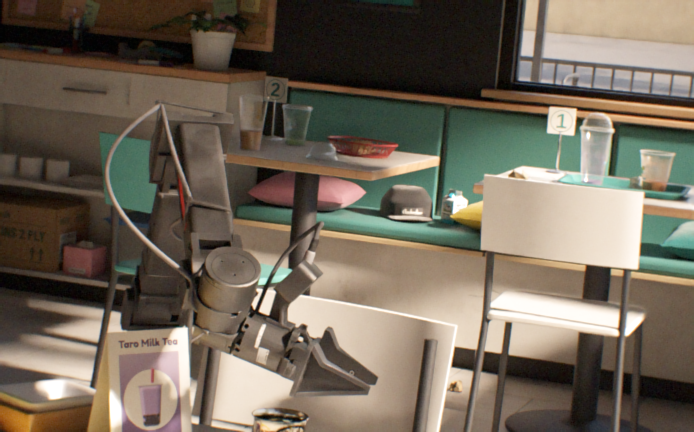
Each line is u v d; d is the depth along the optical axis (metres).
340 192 6.268
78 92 6.639
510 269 6.027
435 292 6.122
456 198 6.248
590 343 5.352
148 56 6.800
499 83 6.491
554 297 5.051
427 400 2.644
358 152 5.660
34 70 6.690
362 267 6.200
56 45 7.039
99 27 6.950
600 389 6.019
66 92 6.656
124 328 2.464
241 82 6.549
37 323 6.319
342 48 6.652
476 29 6.478
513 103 6.442
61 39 7.029
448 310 6.113
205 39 6.529
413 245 6.099
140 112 6.565
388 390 2.701
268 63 6.755
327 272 6.244
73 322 6.382
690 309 5.842
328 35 6.665
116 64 6.574
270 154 5.451
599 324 4.711
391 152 5.616
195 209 2.114
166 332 2.132
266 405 2.784
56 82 6.665
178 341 2.140
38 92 6.694
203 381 2.817
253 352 1.999
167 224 2.329
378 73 6.616
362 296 6.211
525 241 4.664
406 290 6.155
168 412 2.126
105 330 5.031
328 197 6.241
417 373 2.679
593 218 4.590
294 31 6.708
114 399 2.087
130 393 2.099
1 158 6.884
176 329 2.140
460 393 5.794
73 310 6.586
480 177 6.456
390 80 6.603
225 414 2.802
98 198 7.021
